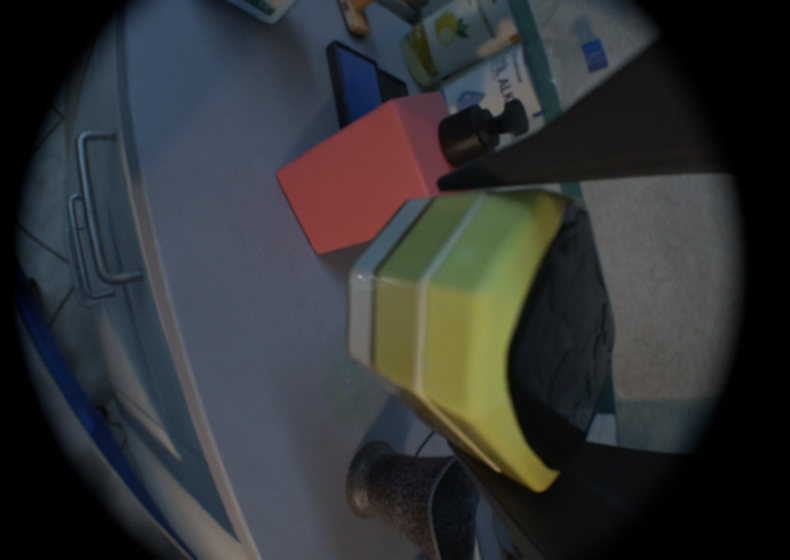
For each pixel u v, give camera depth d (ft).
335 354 0.928
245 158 0.799
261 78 0.865
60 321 2.343
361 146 0.669
